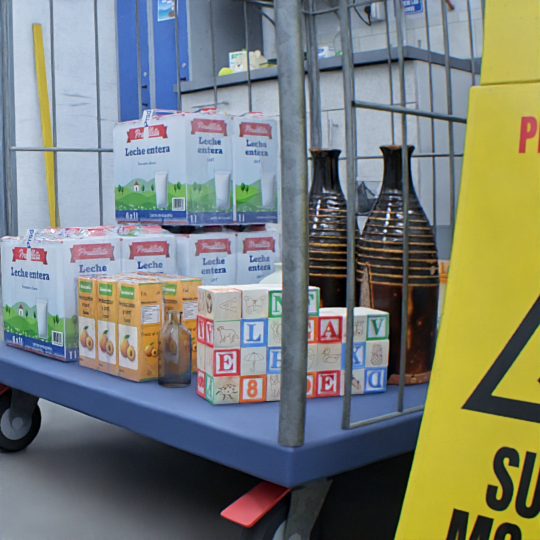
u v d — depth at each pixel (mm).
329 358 911
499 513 564
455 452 606
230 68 3657
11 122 3963
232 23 3733
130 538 973
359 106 734
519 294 582
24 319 1263
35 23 3932
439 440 620
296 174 700
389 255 941
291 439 734
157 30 3824
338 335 910
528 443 555
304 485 808
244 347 896
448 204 2639
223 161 1266
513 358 578
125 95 4109
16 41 3922
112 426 1484
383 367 921
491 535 565
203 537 965
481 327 605
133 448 1344
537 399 556
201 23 3647
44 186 4087
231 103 3291
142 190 1331
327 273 1039
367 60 2610
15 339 1296
